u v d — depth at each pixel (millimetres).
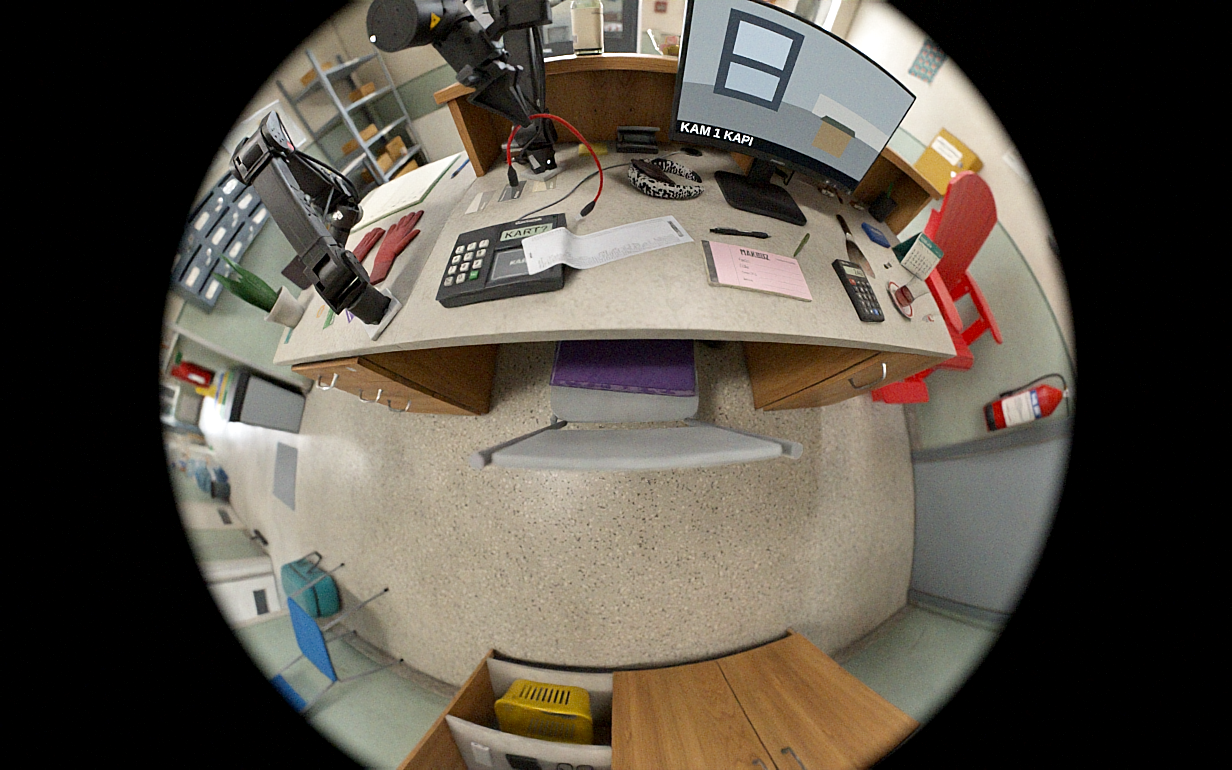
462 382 814
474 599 735
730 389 1062
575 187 408
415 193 444
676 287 327
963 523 405
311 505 757
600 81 346
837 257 379
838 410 1028
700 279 333
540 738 332
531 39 159
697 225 376
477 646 643
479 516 869
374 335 292
